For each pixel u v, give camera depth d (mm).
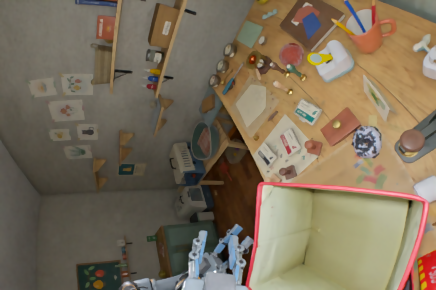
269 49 457
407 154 159
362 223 265
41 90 860
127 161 1919
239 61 624
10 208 1250
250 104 625
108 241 2142
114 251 2114
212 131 1360
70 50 698
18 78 702
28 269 1470
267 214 343
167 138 1711
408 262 87
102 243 2105
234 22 707
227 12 645
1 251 1040
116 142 1598
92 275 1888
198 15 664
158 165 2128
